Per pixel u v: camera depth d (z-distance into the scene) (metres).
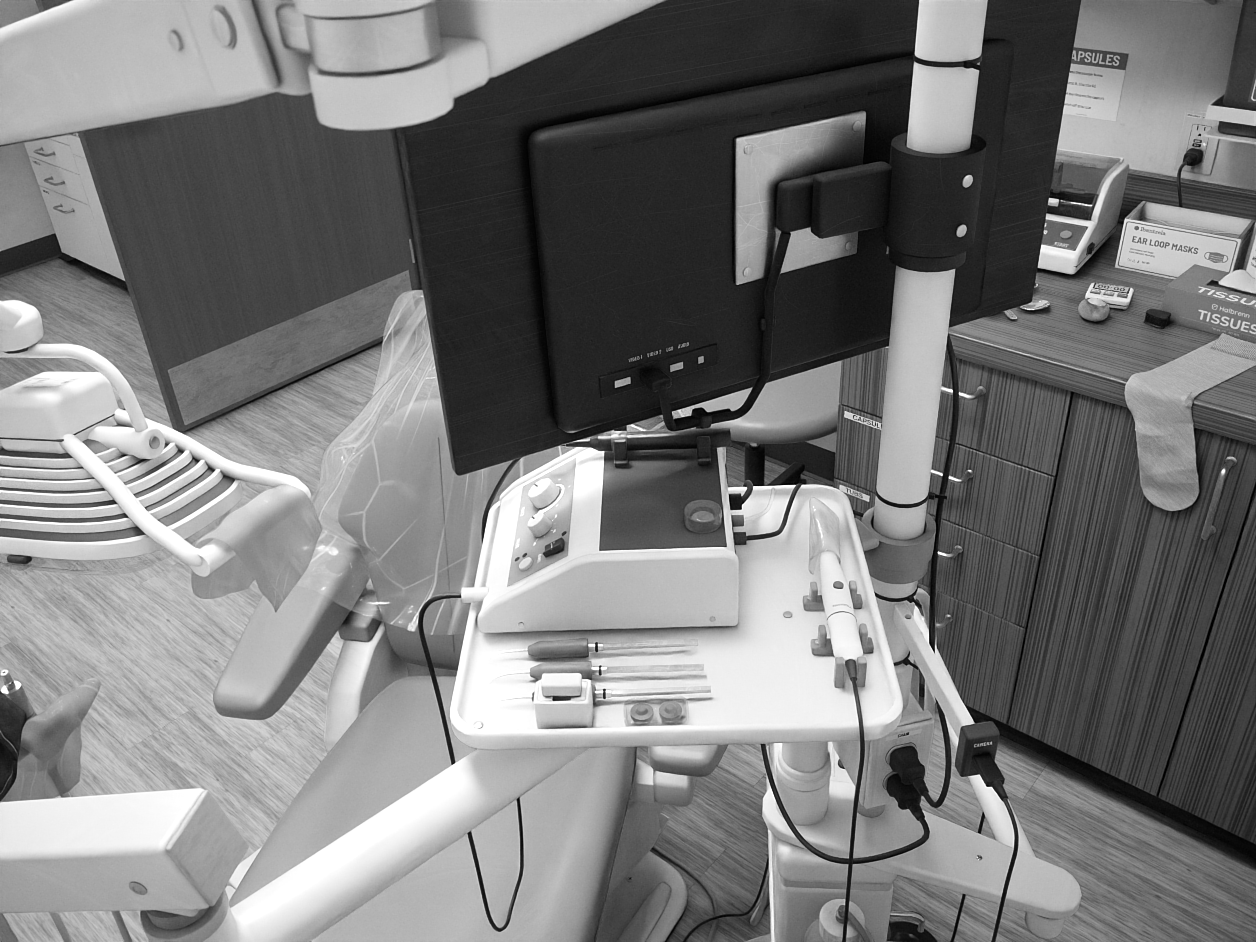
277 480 0.911
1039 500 1.945
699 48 0.826
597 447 1.015
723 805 2.233
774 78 0.866
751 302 0.931
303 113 3.484
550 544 0.939
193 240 3.364
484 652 0.935
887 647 0.897
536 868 1.498
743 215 0.878
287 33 0.310
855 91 0.876
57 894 0.715
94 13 0.365
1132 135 2.200
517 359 0.885
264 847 1.550
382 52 0.289
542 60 0.777
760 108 0.846
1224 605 1.803
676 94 0.835
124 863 0.674
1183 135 2.134
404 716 1.816
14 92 0.438
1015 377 1.867
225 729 2.481
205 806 0.690
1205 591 1.814
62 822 0.714
